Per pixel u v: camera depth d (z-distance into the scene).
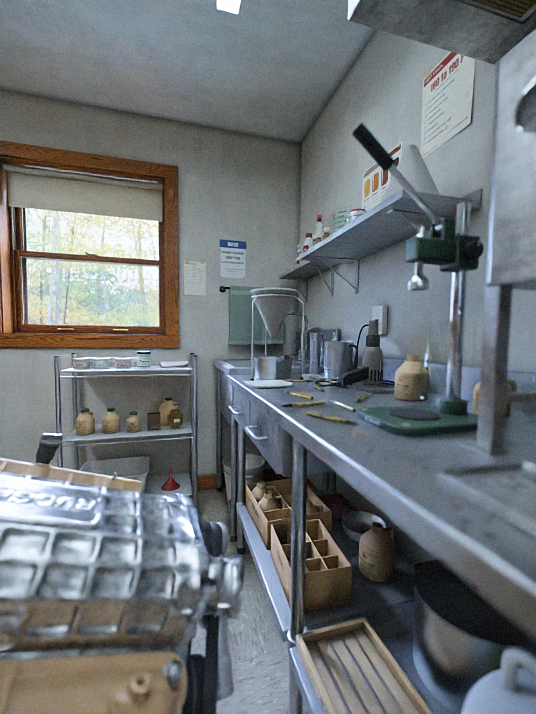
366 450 0.526
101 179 2.015
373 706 0.696
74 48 1.554
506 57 0.483
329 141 1.874
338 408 0.850
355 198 1.612
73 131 1.921
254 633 1.165
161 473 2.183
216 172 2.152
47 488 0.638
